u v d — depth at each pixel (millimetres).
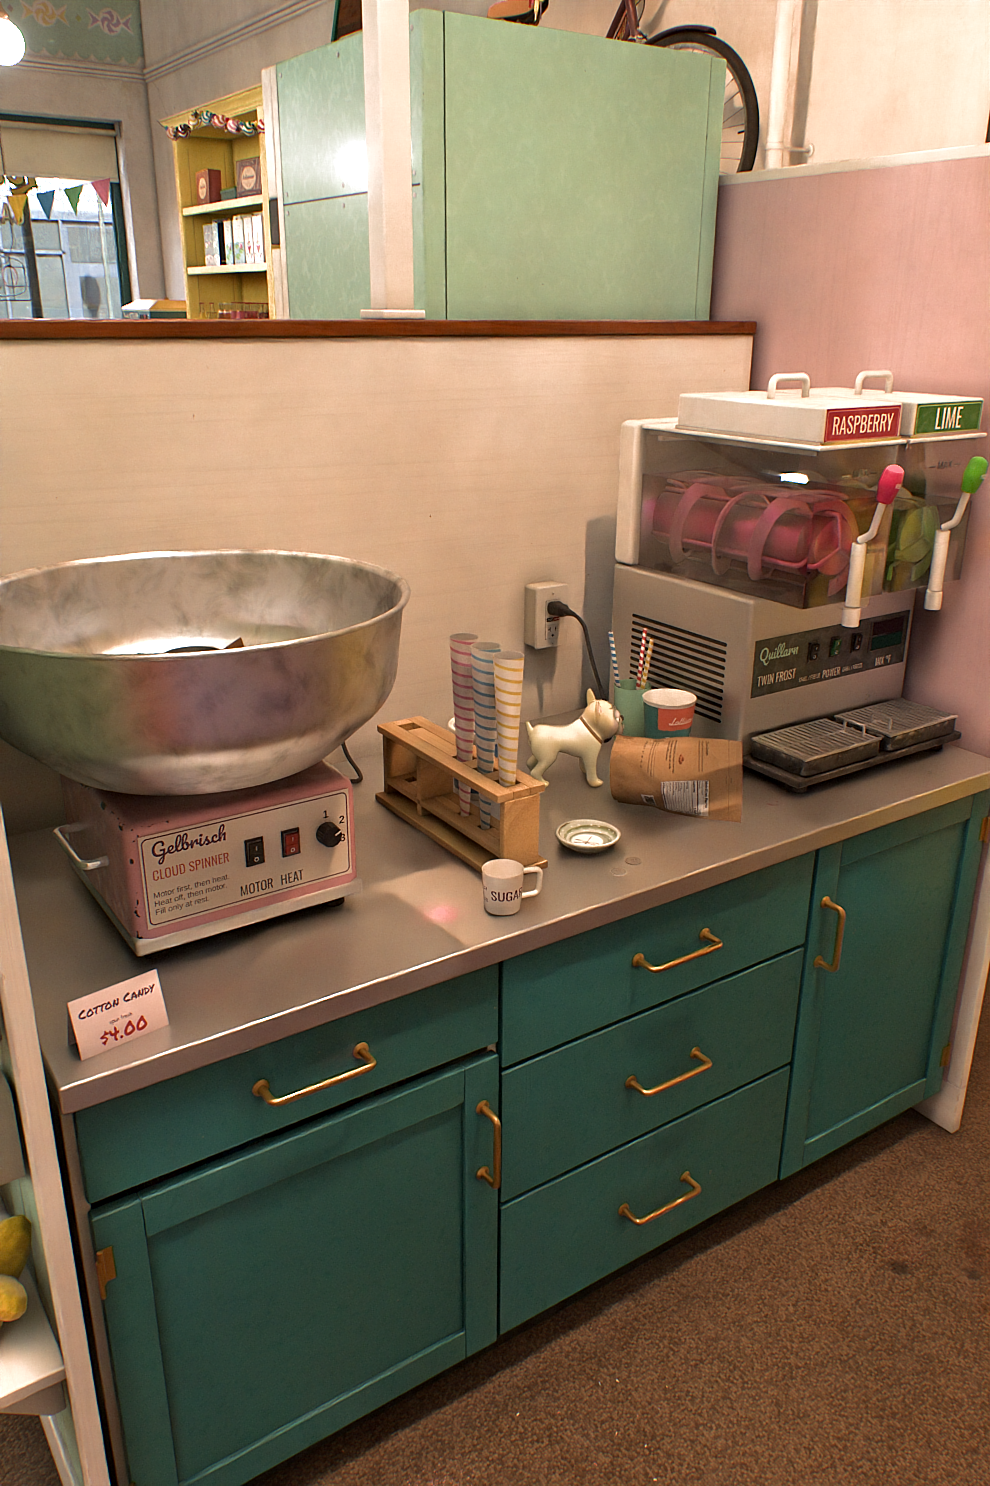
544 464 2112
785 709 1994
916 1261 2003
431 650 2095
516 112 2015
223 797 1401
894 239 2028
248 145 6851
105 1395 1362
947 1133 2316
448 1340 1658
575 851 1690
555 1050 1605
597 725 1887
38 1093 1145
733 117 3887
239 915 1430
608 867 1642
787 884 1792
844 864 1861
